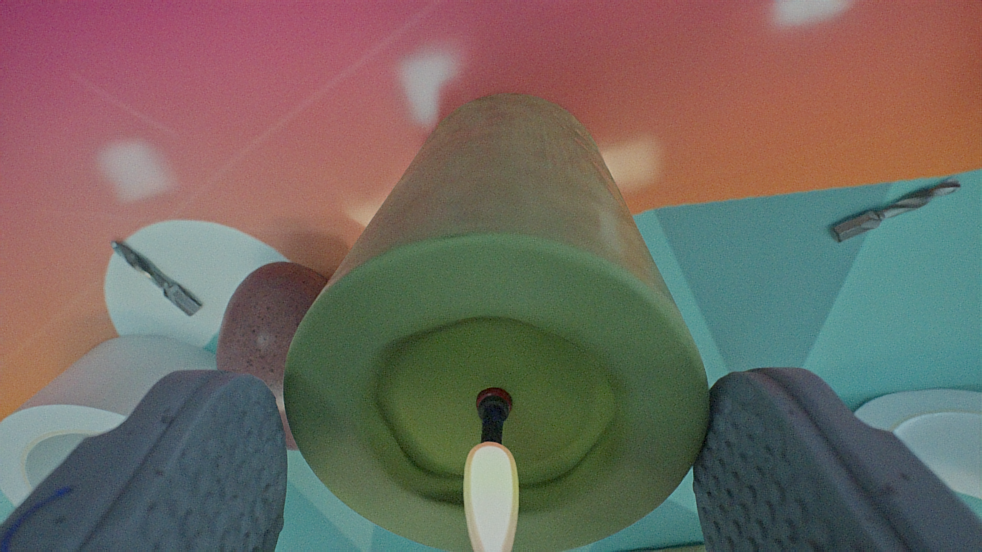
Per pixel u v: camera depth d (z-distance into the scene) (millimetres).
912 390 233
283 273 186
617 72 175
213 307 232
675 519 286
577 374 91
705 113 179
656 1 164
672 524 288
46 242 220
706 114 180
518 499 102
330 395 87
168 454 60
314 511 300
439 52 175
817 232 199
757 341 225
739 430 78
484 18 169
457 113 169
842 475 58
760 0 162
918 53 167
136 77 184
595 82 176
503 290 75
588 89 178
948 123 177
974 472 229
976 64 168
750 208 195
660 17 166
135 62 182
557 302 76
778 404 68
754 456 74
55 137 197
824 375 232
